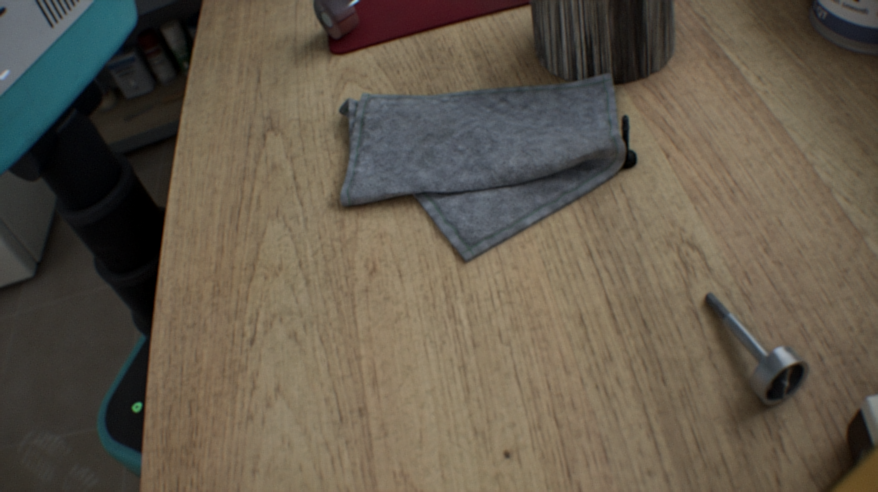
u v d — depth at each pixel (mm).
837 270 437
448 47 694
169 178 2090
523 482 399
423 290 506
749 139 530
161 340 530
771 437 378
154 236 941
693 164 526
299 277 540
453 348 470
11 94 645
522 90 620
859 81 546
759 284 446
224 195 623
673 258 476
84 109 808
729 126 544
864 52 565
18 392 1670
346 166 610
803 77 563
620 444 400
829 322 415
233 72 758
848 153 498
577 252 498
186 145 688
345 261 540
